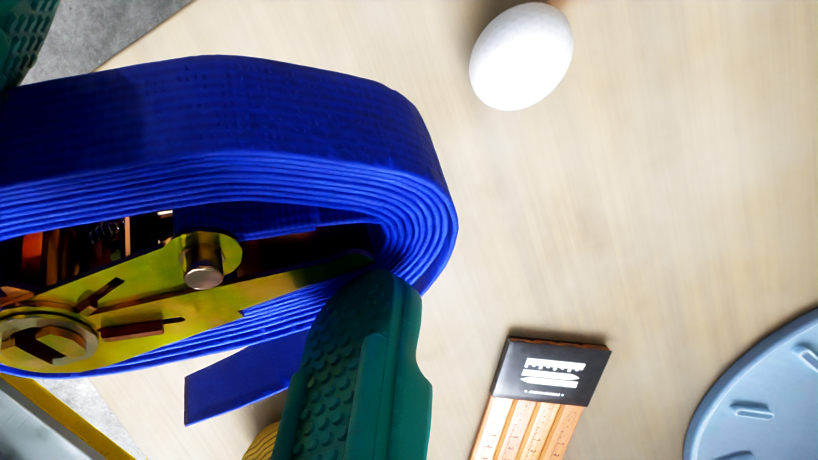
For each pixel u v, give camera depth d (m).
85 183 0.092
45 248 0.133
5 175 0.090
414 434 0.097
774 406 0.328
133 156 0.088
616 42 0.255
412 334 0.109
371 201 0.105
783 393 0.324
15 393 0.529
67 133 0.092
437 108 0.278
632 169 0.279
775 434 0.337
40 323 0.122
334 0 0.261
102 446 0.569
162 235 0.152
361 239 0.122
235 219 0.112
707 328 0.314
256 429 0.395
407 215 0.111
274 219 0.111
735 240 0.289
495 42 0.232
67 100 0.095
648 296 0.310
